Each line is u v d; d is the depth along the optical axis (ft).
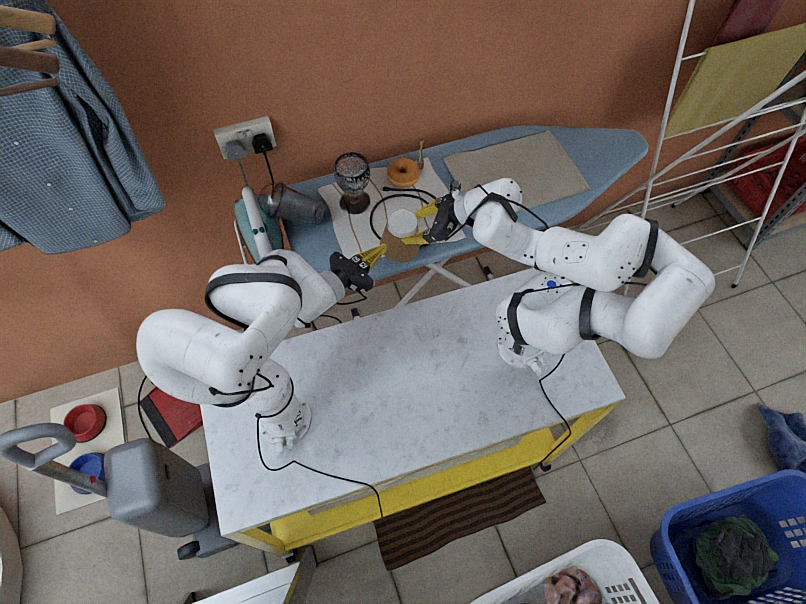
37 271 5.308
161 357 2.501
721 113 6.083
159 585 6.060
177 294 6.402
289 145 5.077
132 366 7.306
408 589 6.055
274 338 2.625
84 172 3.751
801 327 7.643
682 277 2.848
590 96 5.993
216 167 4.994
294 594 4.702
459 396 4.380
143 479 4.525
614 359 7.394
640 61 5.796
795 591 6.067
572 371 4.488
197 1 3.713
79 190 3.911
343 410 4.319
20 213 3.847
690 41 5.806
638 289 7.924
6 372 6.520
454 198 3.832
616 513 6.449
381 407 4.332
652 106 6.550
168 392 2.662
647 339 2.800
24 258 5.110
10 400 7.070
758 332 7.602
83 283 5.680
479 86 5.288
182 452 6.763
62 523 6.362
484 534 6.331
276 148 5.053
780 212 7.516
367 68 4.657
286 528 5.680
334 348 4.575
